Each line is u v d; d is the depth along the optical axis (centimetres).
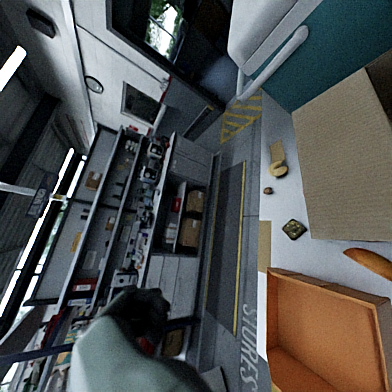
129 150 224.7
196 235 208.9
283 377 28.1
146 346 160.5
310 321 33.0
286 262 40.8
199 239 208.4
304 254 37.7
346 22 27.0
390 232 18.0
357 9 25.4
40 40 205.7
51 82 269.8
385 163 19.9
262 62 34.7
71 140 469.1
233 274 157.5
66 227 183.5
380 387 23.7
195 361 172.4
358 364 26.1
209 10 291.8
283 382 27.1
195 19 304.5
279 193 48.1
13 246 366.1
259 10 27.4
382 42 29.0
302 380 28.1
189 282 186.8
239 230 166.5
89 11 169.4
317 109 29.7
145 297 14.5
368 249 28.8
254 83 38.6
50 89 285.6
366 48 30.1
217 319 160.1
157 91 256.0
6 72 175.1
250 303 133.0
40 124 284.4
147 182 207.4
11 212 322.3
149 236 175.0
